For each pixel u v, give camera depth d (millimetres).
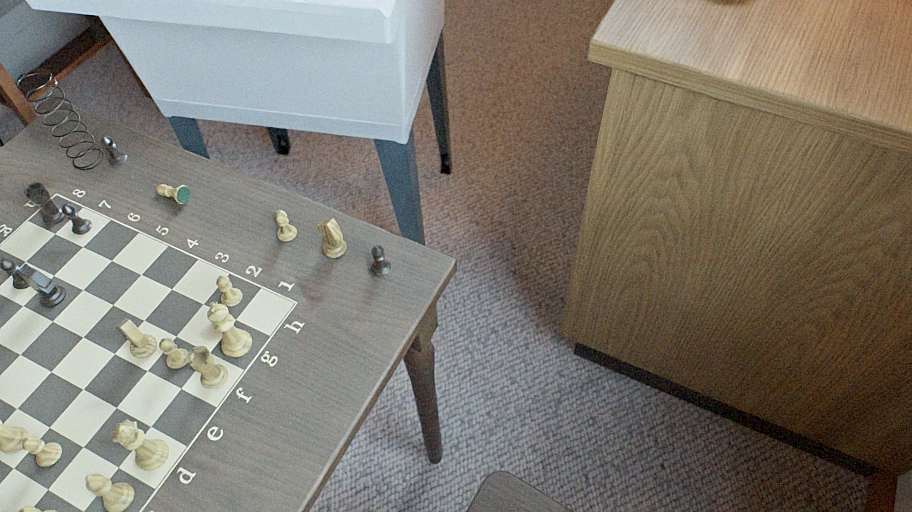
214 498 688
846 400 1200
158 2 976
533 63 2182
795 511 1364
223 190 930
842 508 1366
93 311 819
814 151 844
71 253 870
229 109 1308
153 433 728
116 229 892
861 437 1265
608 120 958
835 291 1010
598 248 1193
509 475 961
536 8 2354
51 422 737
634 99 910
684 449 1440
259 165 1935
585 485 1398
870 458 1304
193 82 1261
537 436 1460
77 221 876
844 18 879
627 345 1396
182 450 717
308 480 697
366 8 924
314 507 1379
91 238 884
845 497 1379
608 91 919
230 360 778
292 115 1291
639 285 1221
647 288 1216
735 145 892
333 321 807
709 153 921
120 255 867
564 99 2081
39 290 808
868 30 864
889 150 797
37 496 691
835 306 1034
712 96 842
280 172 1918
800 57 834
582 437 1458
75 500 688
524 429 1470
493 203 1842
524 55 2206
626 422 1476
